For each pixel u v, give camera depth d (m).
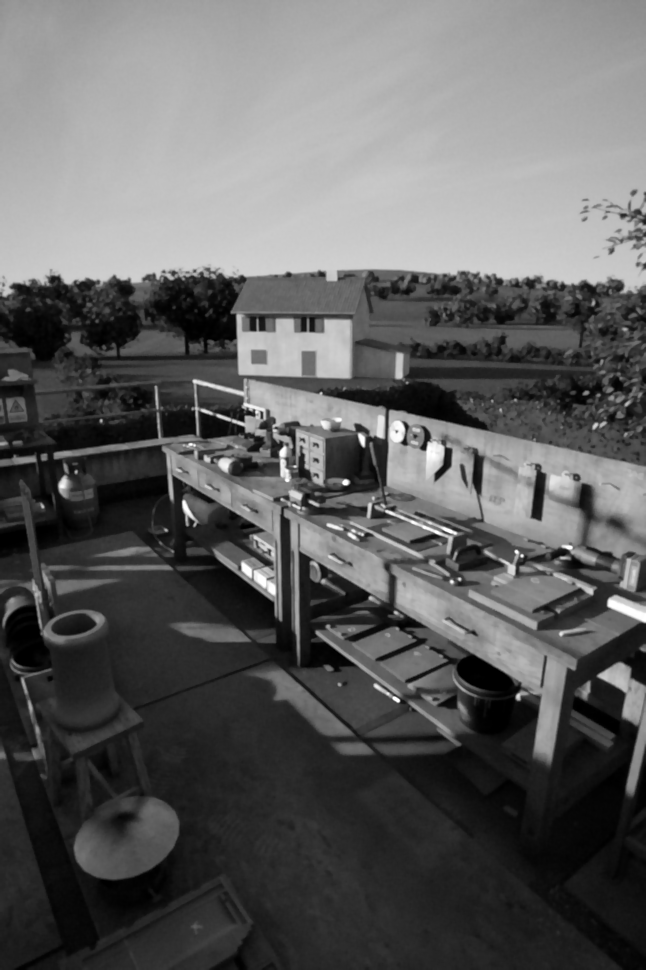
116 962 1.510
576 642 1.796
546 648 1.792
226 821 2.172
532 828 1.972
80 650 1.894
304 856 2.032
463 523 2.766
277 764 2.453
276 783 2.352
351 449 3.342
